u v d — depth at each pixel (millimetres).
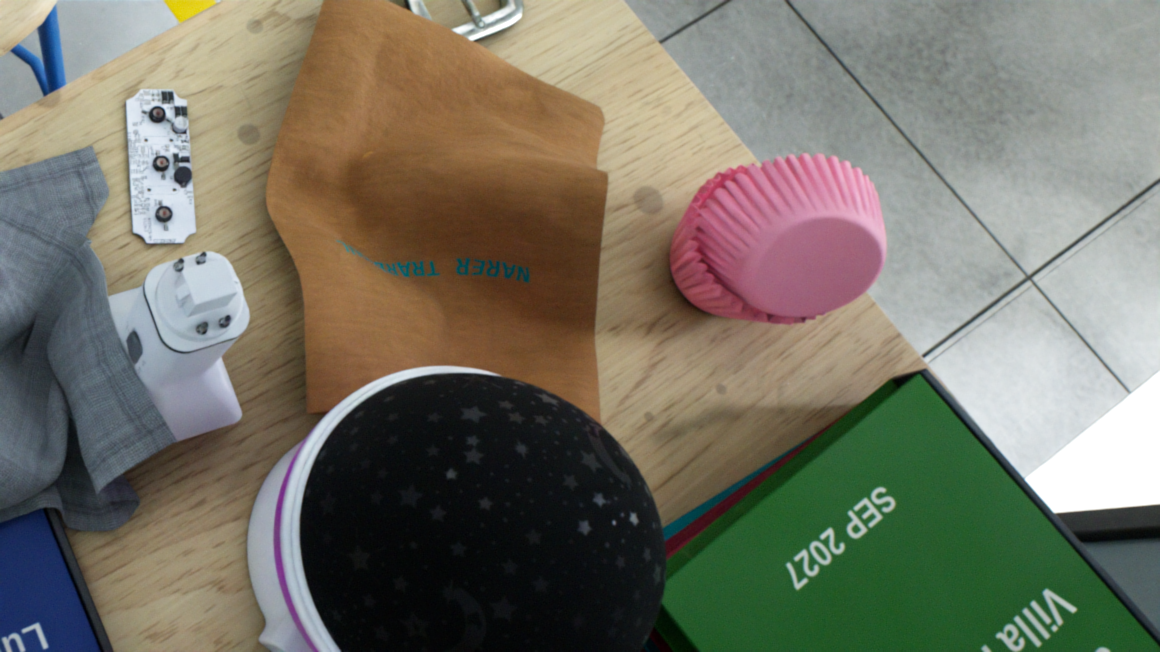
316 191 461
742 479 444
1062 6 1623
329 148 455
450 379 337
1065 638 387
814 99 1550
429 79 470
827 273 403
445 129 475
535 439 305
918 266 1488
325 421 357
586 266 428
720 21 1576
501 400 319
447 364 447
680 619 380
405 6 497
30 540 404
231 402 412
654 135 487
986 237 1508
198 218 461
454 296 457
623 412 450
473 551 294
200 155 470
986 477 402
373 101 464
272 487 419
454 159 441
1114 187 1543
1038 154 1550
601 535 293
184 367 359
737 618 381
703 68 1552
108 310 402
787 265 405
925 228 1505
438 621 298
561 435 308
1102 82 1591
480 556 293
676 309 465
